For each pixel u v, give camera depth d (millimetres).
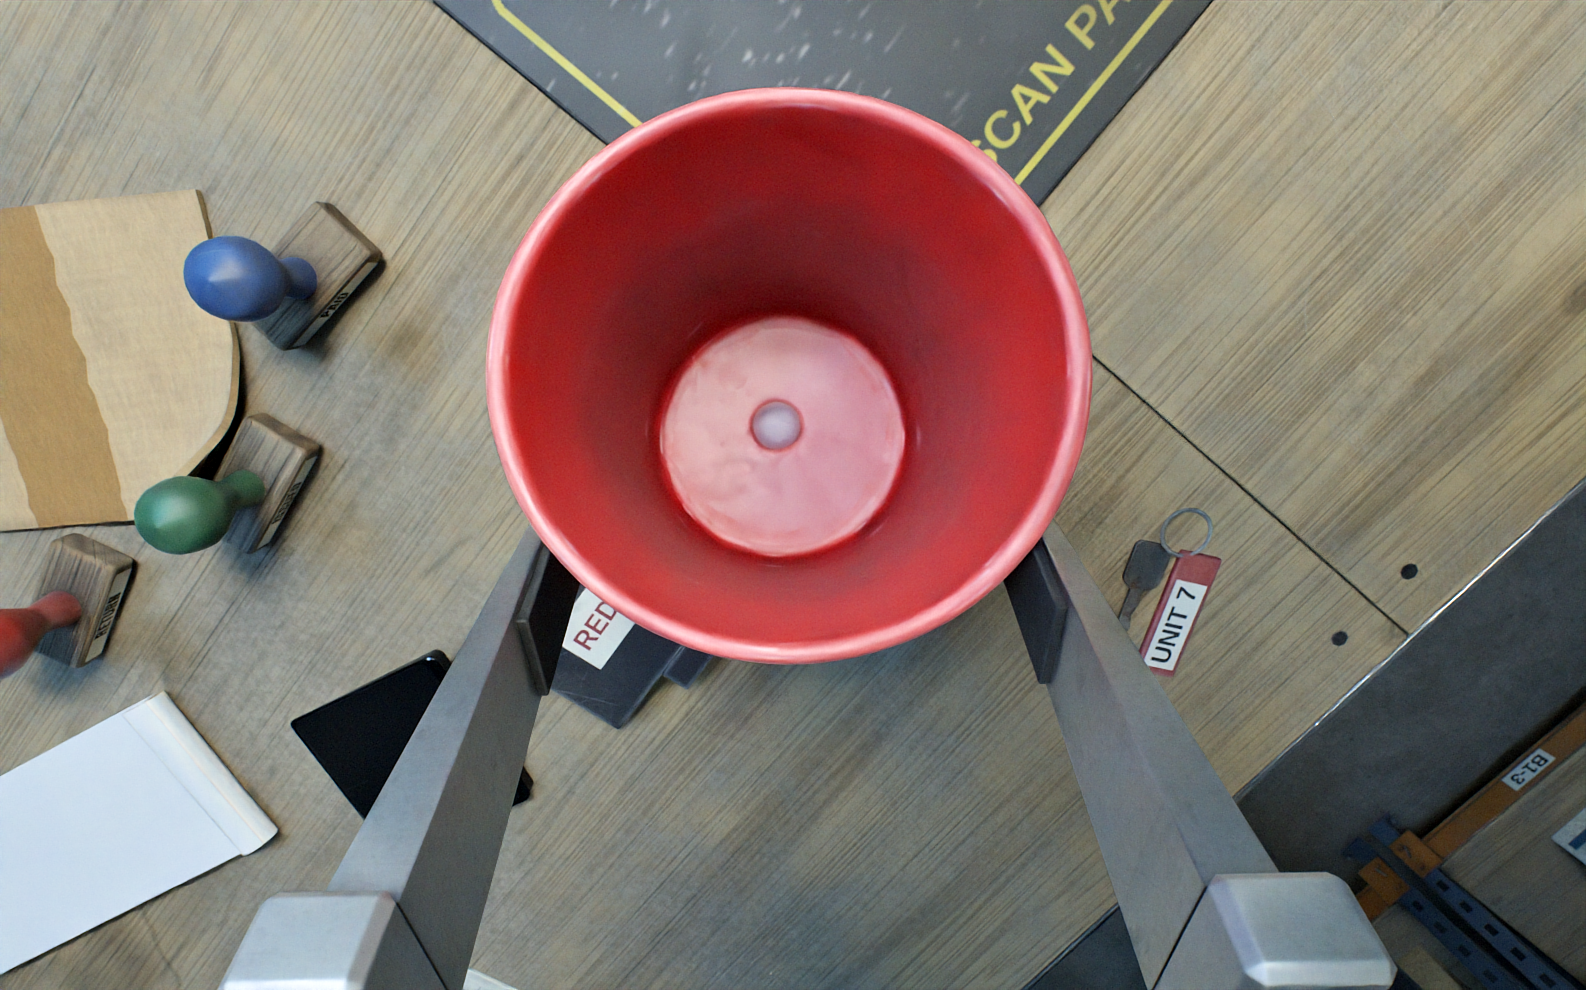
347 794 455
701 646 145
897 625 146
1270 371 405
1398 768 1577
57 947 487
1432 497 424
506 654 134
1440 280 394
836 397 236
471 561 425
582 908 486
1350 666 450
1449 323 400
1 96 361
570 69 359
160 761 443
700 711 451
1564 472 422
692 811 469
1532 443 417
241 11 353
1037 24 357
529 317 154
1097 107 367
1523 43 366
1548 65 369
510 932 490
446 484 413
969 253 169
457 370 397
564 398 171
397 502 415
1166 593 432
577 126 368
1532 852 1467
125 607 428
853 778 465
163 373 390
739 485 235
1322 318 398
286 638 435
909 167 160
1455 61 367
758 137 159
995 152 371
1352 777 1581
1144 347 400
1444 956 1529
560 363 169
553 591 155
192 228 373
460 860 114
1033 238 150
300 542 420
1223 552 431
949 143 150
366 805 457
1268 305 396
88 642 414
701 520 235
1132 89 365
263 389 398
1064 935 498
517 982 500
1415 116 373
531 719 146
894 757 461
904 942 497
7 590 425
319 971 86
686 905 487
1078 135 370
